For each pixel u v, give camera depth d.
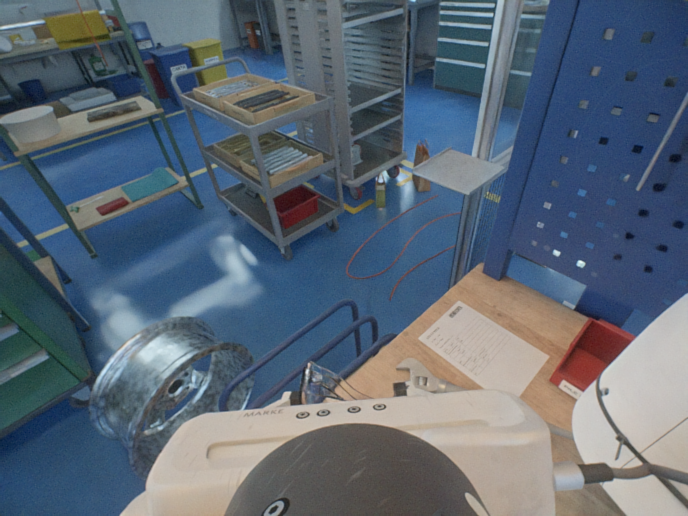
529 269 1.979
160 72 4.475
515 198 0.599
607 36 1.332
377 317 1.811
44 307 1.443
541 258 0.602
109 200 2.492
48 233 2.638
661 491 0.252
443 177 1.024
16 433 1.500
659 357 0.254
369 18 1.979
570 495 0.444
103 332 1.879
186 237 2.463
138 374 1.125
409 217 2.434
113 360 1.156
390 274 2.035
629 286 0.516
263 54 6.662
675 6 0.349
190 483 0.150
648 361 0.262
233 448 0.179
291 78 2.401
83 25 2.011
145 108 2.266
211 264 2.226
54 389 1.381
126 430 1.087
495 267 0.707
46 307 1.468
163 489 0.149
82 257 2.385
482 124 1.030
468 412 0.191
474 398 0.206
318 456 0.106
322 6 1.907
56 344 1.308
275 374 1.613
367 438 0.113
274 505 0.090
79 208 2.432
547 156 0.512
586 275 0.557
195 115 4.368
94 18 2.021
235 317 1.885
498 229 0.656
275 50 6.733
